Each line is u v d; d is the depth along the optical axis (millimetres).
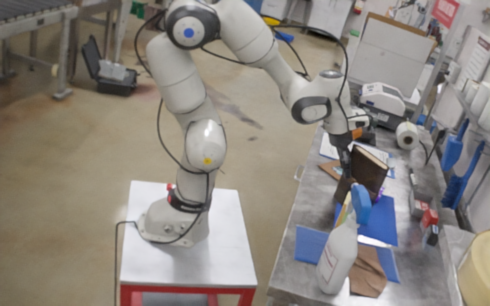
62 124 2742
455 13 2217
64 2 2824
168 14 902
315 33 8003
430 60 4332
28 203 2011
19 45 3616
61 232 1941
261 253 2334
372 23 2226
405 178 1721
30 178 2174
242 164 3078
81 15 3025
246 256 1277
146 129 3061
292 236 1175
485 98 1327
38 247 1805
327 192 1436
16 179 2122
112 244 2008
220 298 1964
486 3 7539
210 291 1154
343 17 7337
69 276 1743
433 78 2279
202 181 1152
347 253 964
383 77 2373
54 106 2903
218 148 1052
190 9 867
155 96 3579
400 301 1079
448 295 1158
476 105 1356
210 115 1132
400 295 1100
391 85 2391
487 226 1249
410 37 2245
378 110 2098
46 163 2336
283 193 2924
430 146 2134
